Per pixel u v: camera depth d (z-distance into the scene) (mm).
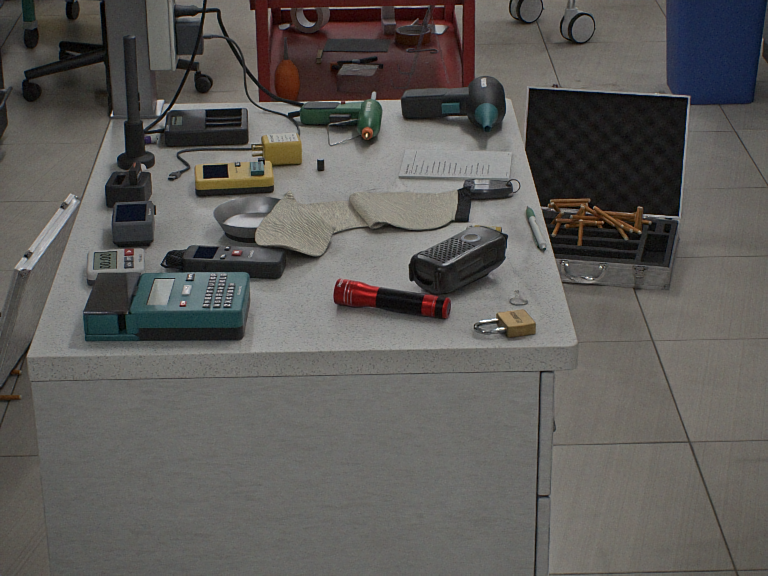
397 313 2036
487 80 2630
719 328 3984
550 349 1956
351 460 2007
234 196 2375
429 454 2006
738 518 3257
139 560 2055
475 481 2022
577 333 3969
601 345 3911
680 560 3133
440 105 2631
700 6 5258
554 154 4484
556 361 1962
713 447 3495
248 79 5679
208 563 2058
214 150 2539
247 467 2008
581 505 3305
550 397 1983
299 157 2476
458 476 2019
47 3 6540
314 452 2002
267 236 2193
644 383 3745
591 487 3363
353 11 4428
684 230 4503
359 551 2056
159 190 2398
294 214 2228
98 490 2016
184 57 5903
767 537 3198
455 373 1966
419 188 2394
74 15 6314
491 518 2042
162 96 5531
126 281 2062
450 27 4374
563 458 3464
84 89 5607
